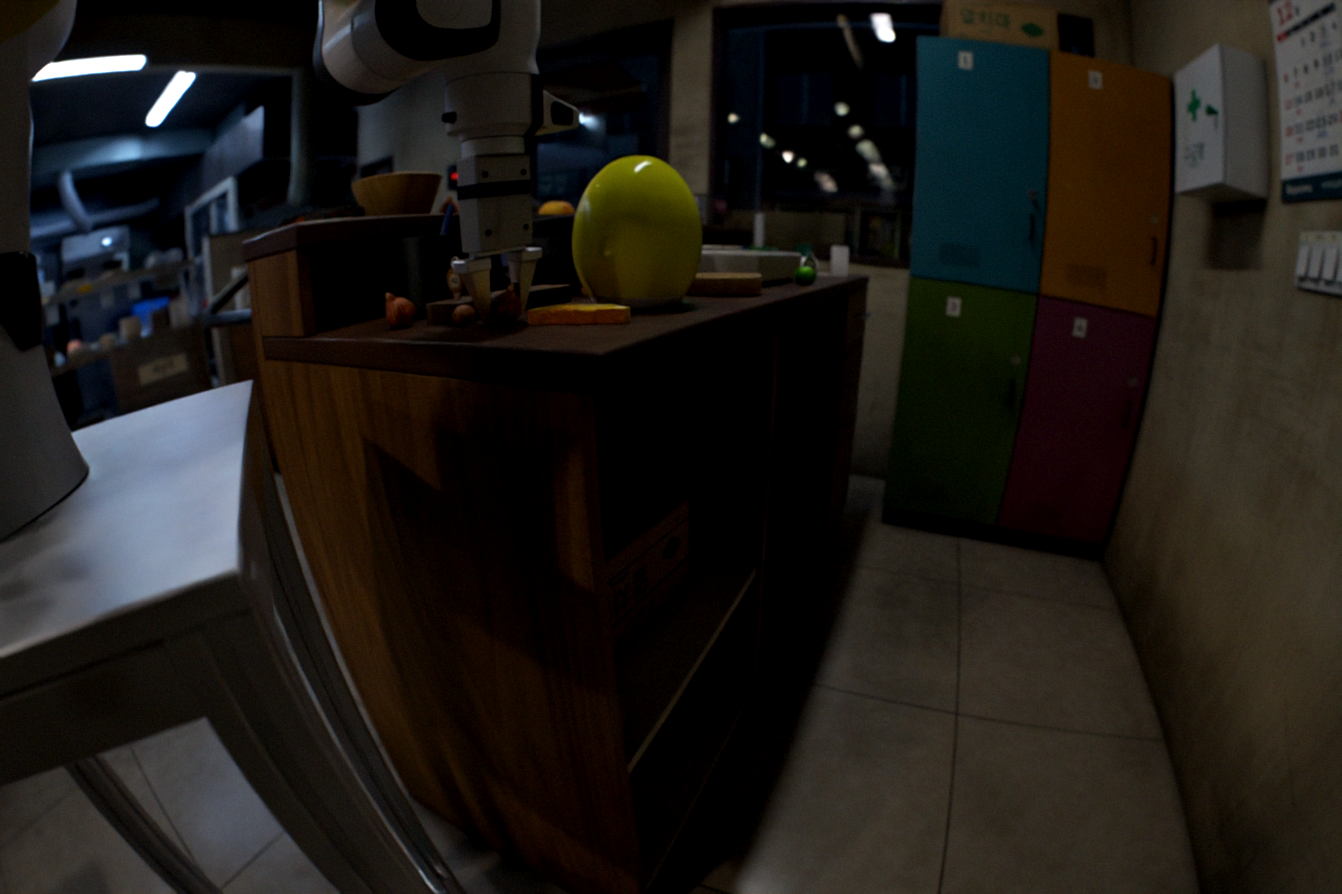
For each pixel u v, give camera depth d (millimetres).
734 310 599
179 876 322
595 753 535
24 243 115
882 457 2459
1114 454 1640
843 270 1510
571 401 385
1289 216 678
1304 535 641
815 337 1075
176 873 320
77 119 1543
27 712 69
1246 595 811
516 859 789
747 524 968
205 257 1950
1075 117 1322
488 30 327
